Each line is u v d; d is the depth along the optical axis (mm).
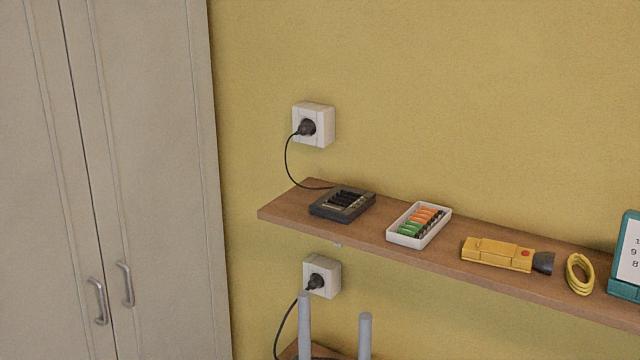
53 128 1200
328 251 1577
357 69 1357
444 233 1280
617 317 1040
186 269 1616
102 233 1358
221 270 1742
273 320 1769
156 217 1485
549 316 1328
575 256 1167
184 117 1492
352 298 1591
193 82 1489
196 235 1621
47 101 1177
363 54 1337
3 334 1210
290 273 1672
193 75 1483
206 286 1701
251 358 1876
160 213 1493
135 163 1394
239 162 1627
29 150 1171
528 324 1360
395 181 1406
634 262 1049
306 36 1393
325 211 1326
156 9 1351
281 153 1545
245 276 1765
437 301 1461
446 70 1255
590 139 1161
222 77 1557
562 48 1131
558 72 1149
